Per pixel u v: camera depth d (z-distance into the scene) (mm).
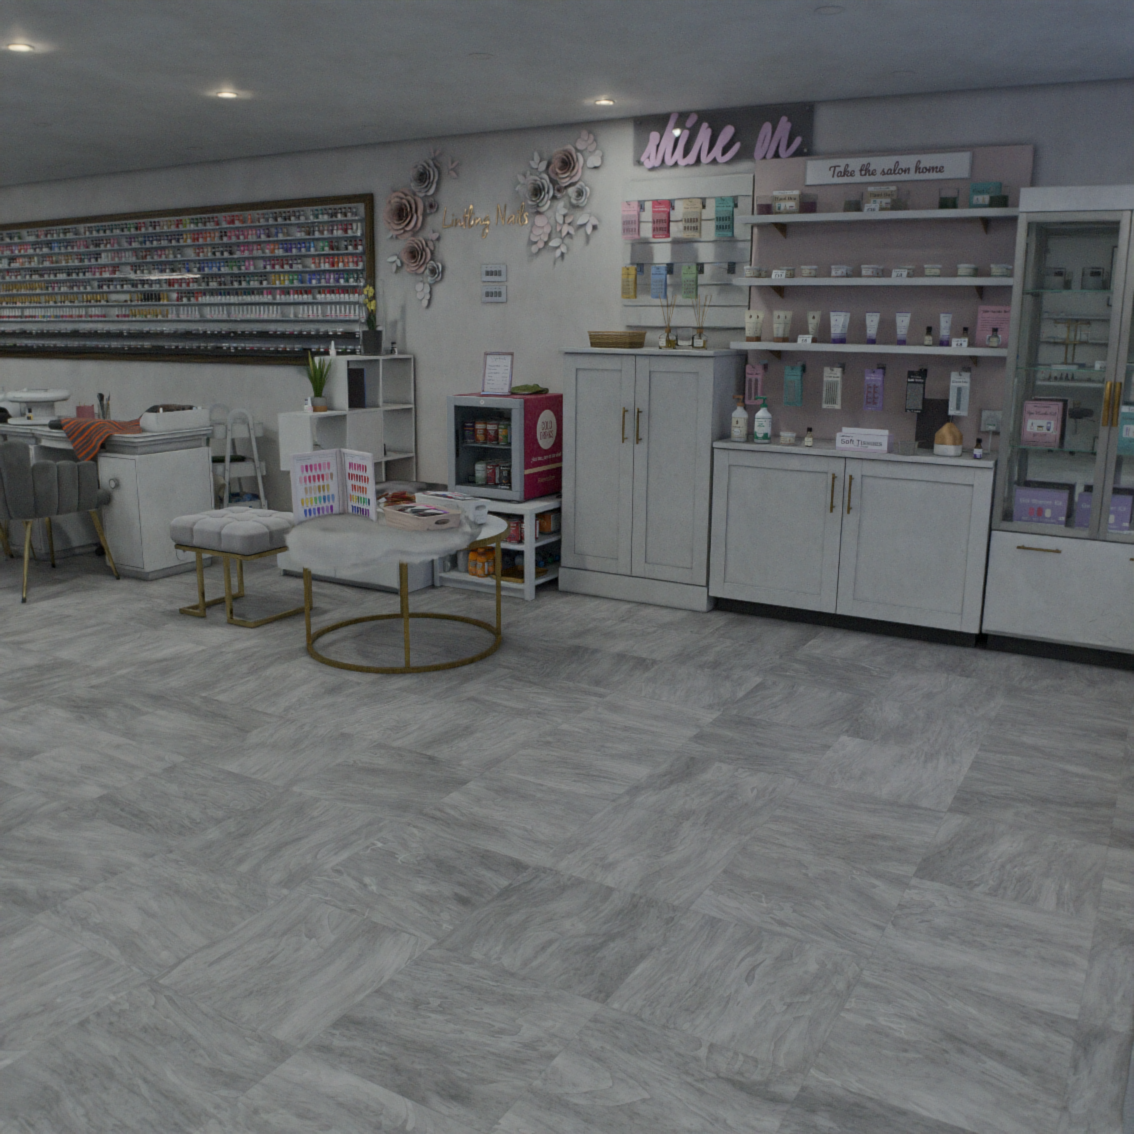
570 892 2533
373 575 5300
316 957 2258
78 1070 1891
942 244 4516
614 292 5375
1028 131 4300
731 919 2420
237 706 3729
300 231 6317
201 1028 2018
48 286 7568
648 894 2527
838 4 3235
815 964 2247
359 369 5778
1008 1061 1938
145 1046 1962
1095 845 2760
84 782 3096
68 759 3256
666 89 4499
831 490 4533
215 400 6951
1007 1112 1807
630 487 5074
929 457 4325
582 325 5501
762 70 4127
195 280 6791
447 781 3142
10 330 7780
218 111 4992
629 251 5251
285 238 6321
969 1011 2086
